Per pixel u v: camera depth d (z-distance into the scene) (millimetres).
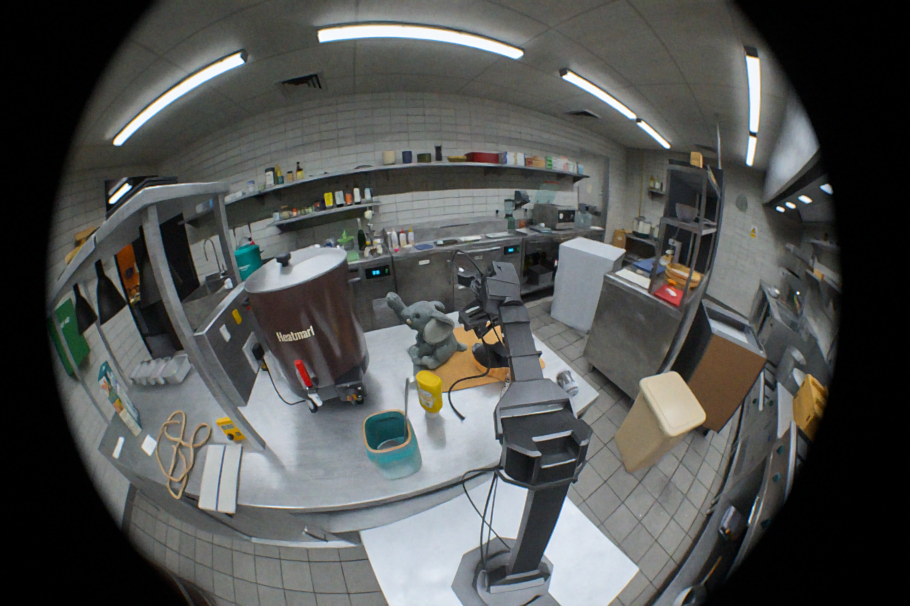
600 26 587
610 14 442
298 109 1697
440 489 667
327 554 572
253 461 380
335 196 2055
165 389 455
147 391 380
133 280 2844
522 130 2673
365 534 310
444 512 375
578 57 1042
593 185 4810
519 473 179
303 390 496
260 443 419
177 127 760
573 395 584
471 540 306
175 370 552
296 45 763
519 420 230
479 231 2569
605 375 1511
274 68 904
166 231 1420
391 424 498
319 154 1997
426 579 220
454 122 2363
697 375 816
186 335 264
